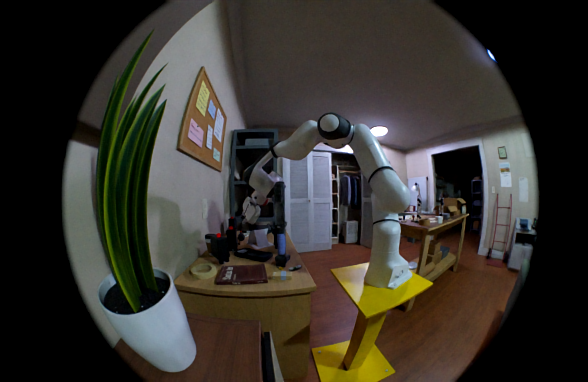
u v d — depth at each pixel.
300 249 2.827
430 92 1.031
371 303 0.362
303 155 0.597
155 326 0.059
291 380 0.423
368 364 0.472
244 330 0.194
